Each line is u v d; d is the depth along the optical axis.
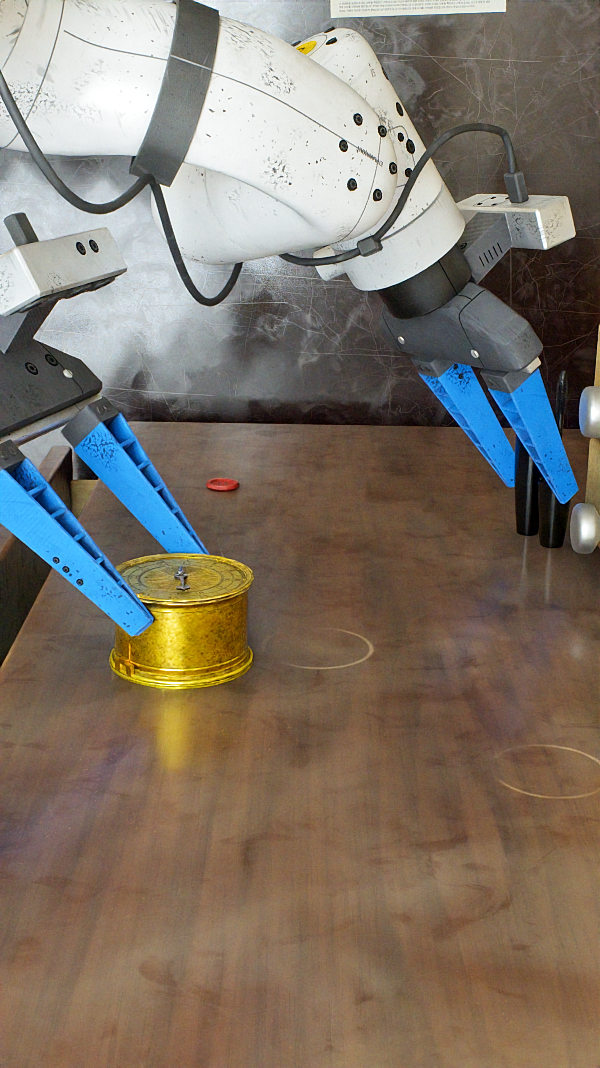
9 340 0.707
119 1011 0.458
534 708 0.689
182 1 0.655
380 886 0.532
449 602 0.830
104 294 1.280
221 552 0.911
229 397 1.308
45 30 0.626
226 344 1.294
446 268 0.832
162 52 0.643
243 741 0.648
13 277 0.657
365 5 1.209
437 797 0.600
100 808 0.586
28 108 0.640
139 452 0.774
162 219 0.685
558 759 0.637
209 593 0.704
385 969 0.482
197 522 0.973
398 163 0.790
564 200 0.842
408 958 0.488
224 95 0.648
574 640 0.776
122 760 0.628
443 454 1.168
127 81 0.642
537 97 1.232
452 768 0.626
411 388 1.306
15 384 0.719
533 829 0.576
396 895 0.527
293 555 0.908
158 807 0.587
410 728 0.665
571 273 1.276
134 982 0.472
